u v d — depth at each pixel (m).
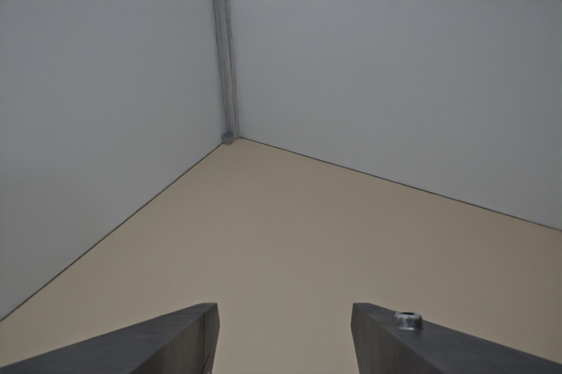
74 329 0.455
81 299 0.488
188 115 0.664
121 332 0.080
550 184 0.542
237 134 0.789
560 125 0.496
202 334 0.102
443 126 0.574
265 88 0.700
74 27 0.440
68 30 0.435
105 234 0.575
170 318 0.096
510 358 0.060
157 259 0.539
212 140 0.749
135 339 0.074
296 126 0.712
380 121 0.621
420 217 0.598
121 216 0.593
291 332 0.448
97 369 0.055
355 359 0.420
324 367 0.414
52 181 0.473
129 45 0.514
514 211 0.590
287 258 0.537
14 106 0.408
